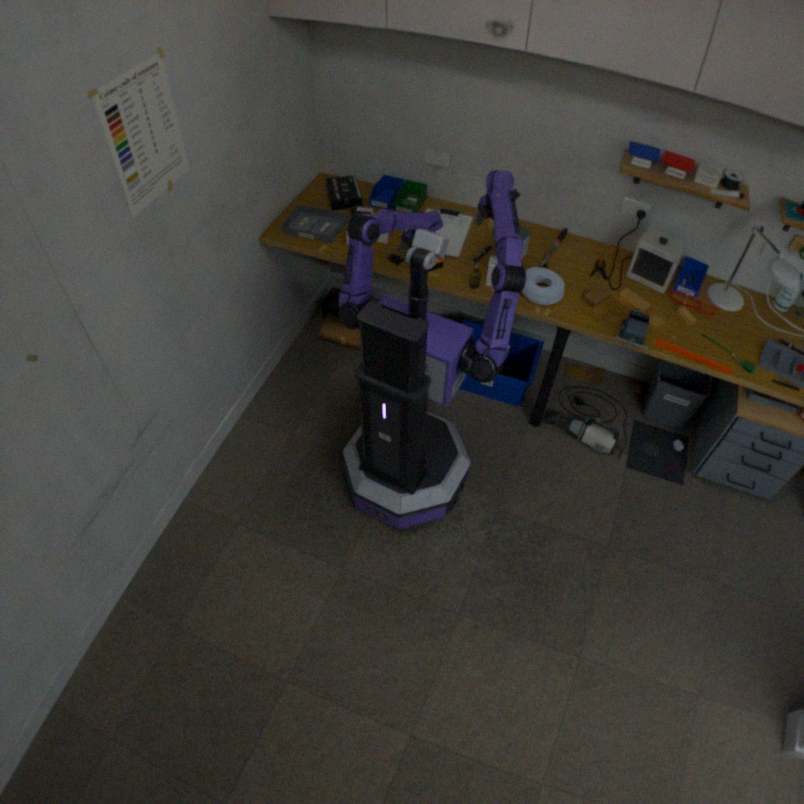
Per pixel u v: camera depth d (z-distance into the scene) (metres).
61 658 1.977
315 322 3.201
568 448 2.732
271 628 2.205
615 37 1.599
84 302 1.646
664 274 2.216
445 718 2.013
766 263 2.221
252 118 2.119
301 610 2.254
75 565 1.943
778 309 2.260
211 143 1.950
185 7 1.568
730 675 2.080
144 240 1.809
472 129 2.324
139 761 1.871
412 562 2.387
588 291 2.286
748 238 2.178
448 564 2.383
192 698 2.026
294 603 2.270
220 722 1.979
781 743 1.902
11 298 1.382
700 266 2.326
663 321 2.196
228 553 2.390
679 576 2.343
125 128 1.550
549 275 2.253
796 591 2.282
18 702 1.781
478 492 2.588
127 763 1.862
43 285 1.474
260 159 2.273
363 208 2.443
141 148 1.643
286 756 1.917
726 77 1.547
